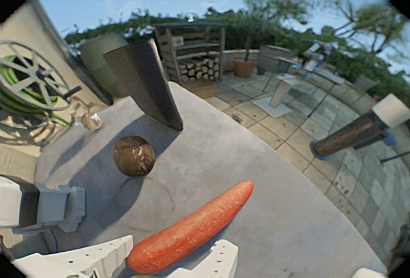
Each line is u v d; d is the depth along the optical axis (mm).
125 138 100
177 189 110
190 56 1416
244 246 68
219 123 162
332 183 731
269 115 1279
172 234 58
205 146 141
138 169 93
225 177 117
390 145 767
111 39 464
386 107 224
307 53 571
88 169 120
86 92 739
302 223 75
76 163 125
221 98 1488
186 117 172
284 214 86
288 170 117
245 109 1344
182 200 103
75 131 170
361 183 638
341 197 618
